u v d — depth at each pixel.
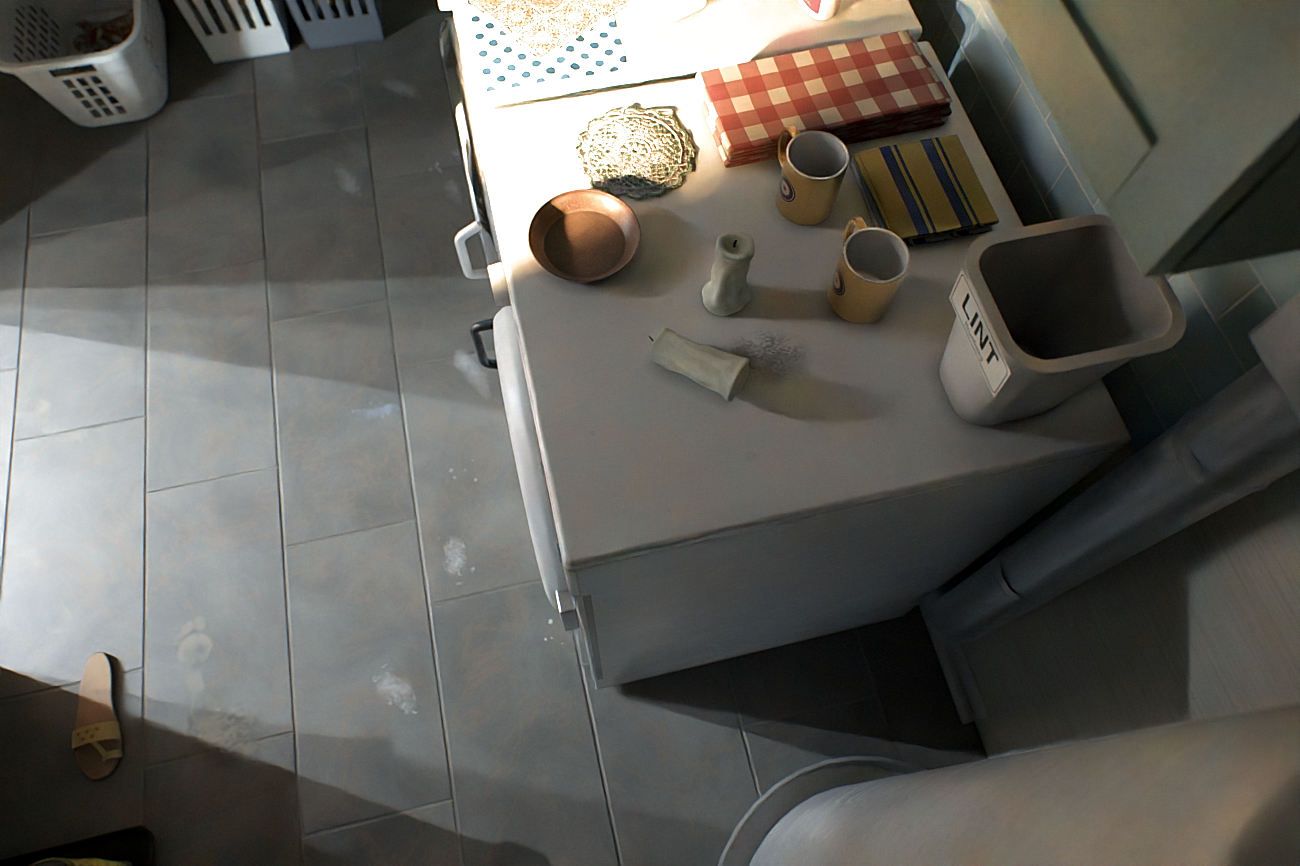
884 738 1.831
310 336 2.222
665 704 1.854
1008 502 1.185
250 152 2.473
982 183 1.211
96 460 2.070
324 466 2.073
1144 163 0.598
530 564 1.979
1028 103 1.245
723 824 1.757
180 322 2.234
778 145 1.183
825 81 1.237
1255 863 0.419
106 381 2.159
